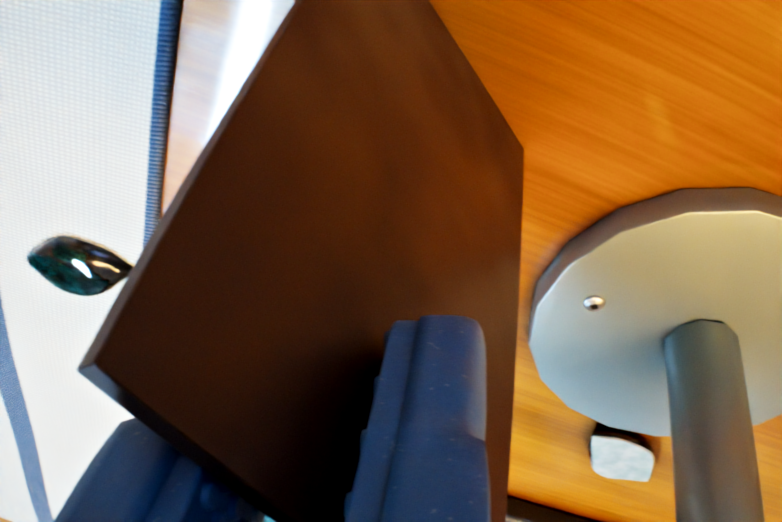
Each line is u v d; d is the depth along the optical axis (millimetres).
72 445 329
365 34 121
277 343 77
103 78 179
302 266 85
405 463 64
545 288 198
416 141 124
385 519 59
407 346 81
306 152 93
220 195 76
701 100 159
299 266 84
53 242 223
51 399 301
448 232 122
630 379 216
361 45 118
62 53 175
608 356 210
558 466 274
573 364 215
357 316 91
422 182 120
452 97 146
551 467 275
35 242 229
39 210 218
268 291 78
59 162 202
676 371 188
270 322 77
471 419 72
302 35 102
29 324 263
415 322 86
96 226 219
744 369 205
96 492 64
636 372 213
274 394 74
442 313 111
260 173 84
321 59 105
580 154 175
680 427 177
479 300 124
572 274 190
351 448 81
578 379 220
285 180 87
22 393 302
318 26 107
